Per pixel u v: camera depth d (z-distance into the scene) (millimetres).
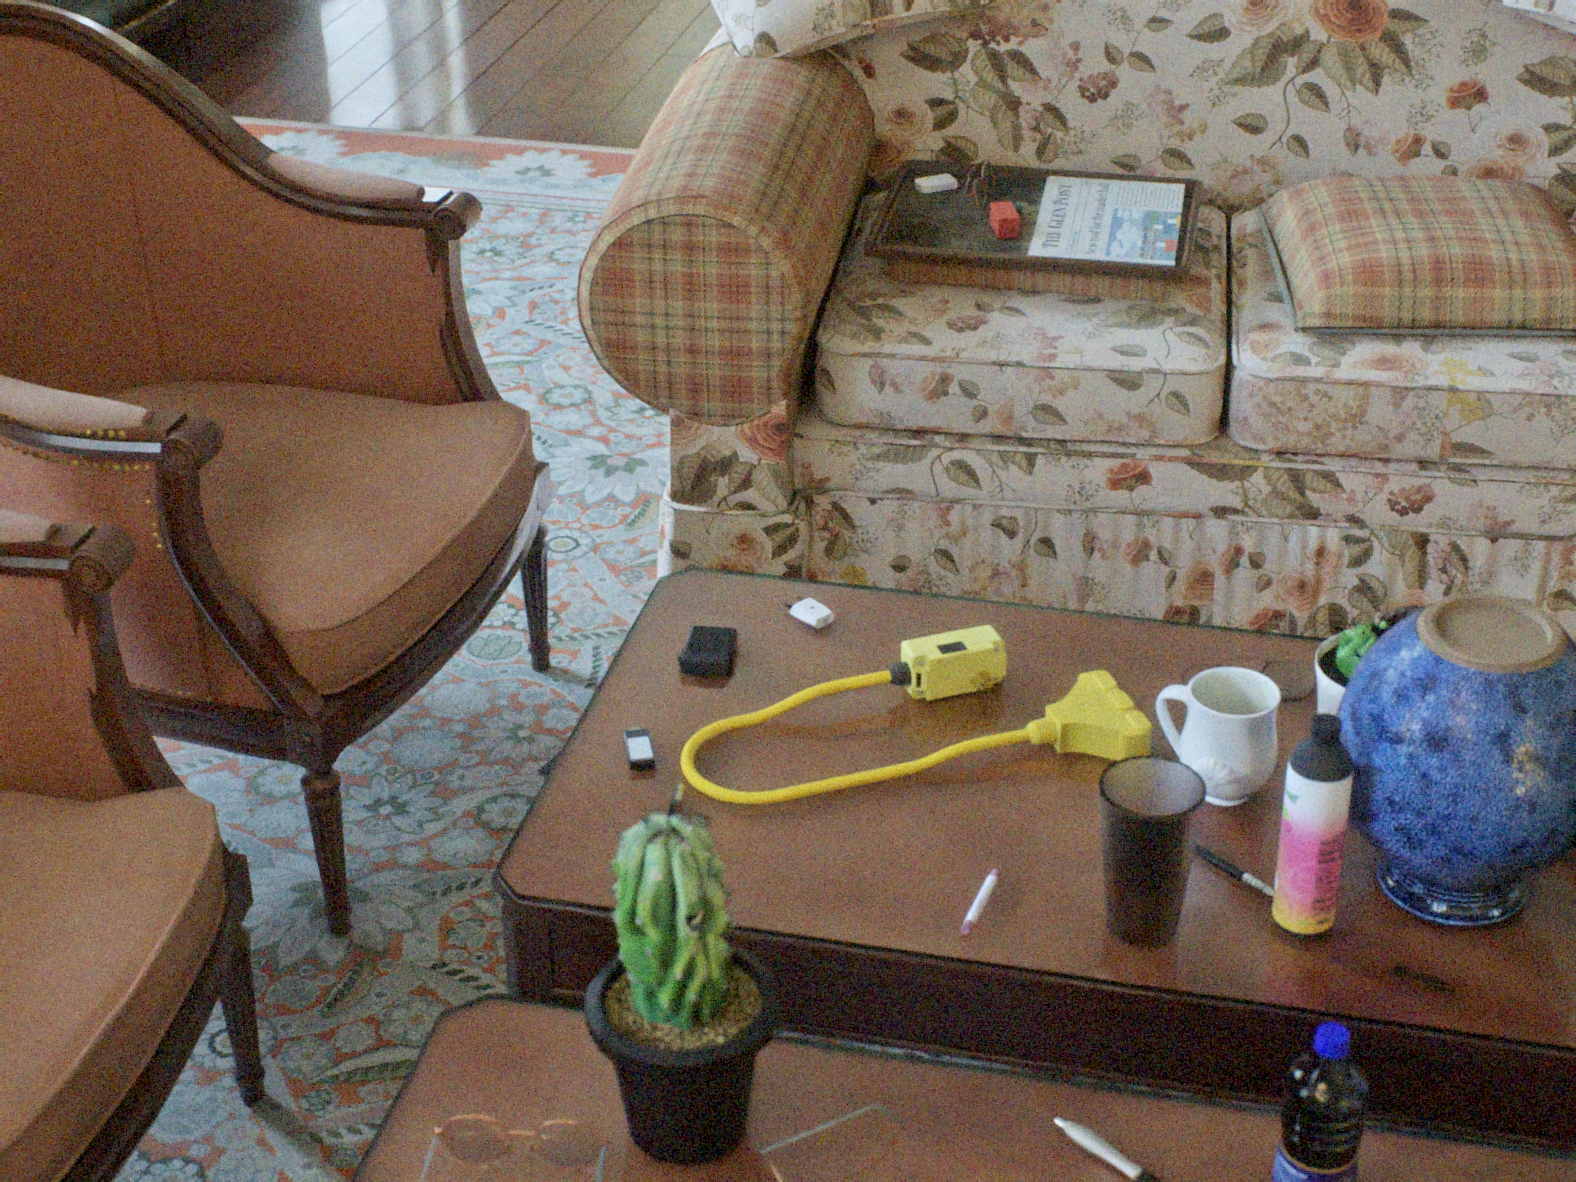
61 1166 2053
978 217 3372
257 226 3100
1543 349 3125
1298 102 3556
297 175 3065
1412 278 3147
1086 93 3599
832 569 3323
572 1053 2005
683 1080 1826
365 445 2948
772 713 2400
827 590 2636
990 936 2129
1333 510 3180
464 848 2969
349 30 5701
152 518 2562
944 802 2300
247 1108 2581
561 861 2228
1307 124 3563
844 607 2605
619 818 2284
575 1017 2043
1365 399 3100
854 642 2545
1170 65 3568
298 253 3102
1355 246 3199
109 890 2224
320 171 3065
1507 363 3100
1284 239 3365
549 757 3133
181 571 2580
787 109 3319
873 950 2115
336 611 2667
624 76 5402
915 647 2429
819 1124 1931
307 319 3127
